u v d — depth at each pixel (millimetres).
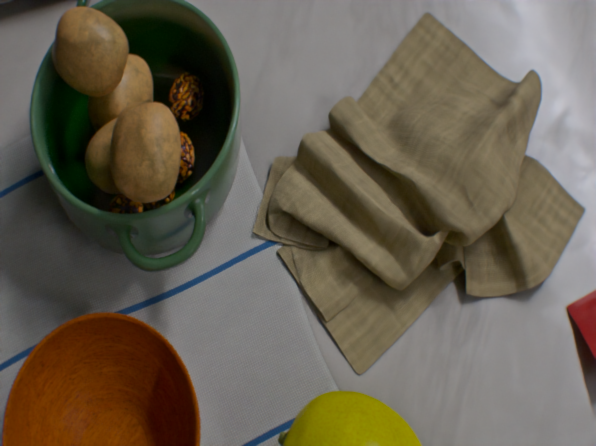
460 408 570
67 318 590
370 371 578
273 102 645
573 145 633
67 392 553
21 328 588
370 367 579
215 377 576
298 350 582
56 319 590
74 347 546
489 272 596
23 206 618
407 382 576
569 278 599
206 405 571
